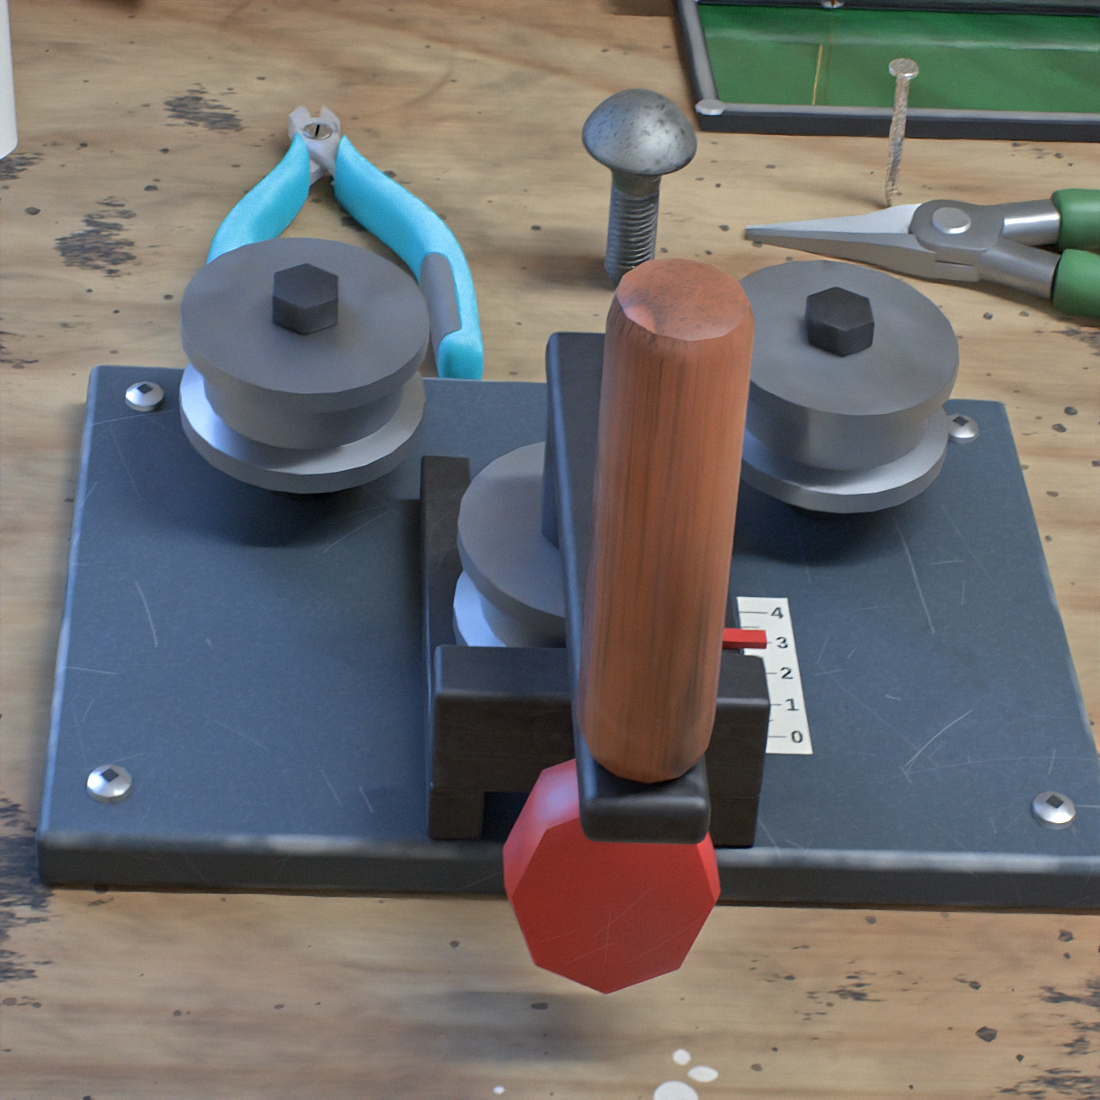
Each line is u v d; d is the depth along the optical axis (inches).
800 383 28.51
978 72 37.16
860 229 34.24
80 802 25.82
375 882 25.91
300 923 25.69
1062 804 26.67
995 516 29.90
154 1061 24.41
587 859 23.78
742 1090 24.68
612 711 21.62
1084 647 29.31
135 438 29.71
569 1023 25.08
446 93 36.14
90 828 25.60
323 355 28.21
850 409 28.26
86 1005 24.80
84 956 25.20
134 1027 24.66
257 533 28.76
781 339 29.03
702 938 25.94
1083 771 27.17
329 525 28.94
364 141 35.18
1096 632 29.50
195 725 26.67
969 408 31.25
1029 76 37.19
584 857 23.77
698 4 37.87
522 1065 24.69
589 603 21.55
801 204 34.93
